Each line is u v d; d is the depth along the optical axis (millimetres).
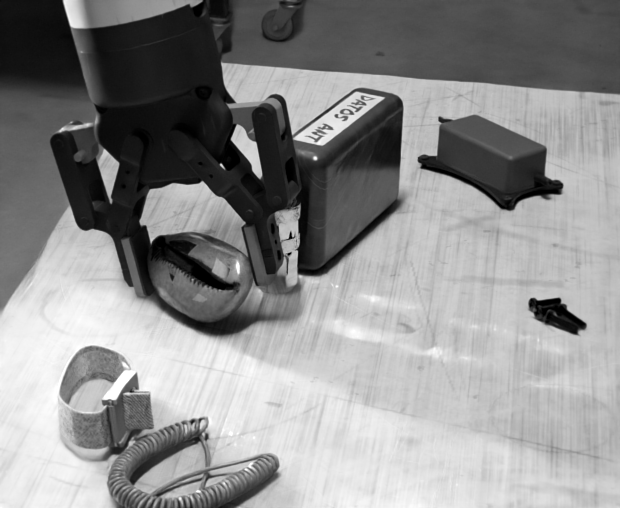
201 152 928
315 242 1012
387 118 1063
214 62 923
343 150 1011
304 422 877
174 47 900
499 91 1311
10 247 2869
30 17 3929
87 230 975
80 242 1055
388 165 1082
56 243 1053
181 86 906
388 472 838
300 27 3923
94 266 1027
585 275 1036
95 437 833
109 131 947
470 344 955
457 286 1018
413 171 1169
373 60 3740
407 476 836
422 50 3808
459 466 845
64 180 968
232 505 809
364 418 882
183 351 939
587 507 816
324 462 844
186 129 928
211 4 3628
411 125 1243
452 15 4033
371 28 3932
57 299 988
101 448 835
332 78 1325
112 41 896
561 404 900
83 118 3390
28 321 964
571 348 955
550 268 1043
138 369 920
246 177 952
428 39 3875
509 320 982
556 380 923
